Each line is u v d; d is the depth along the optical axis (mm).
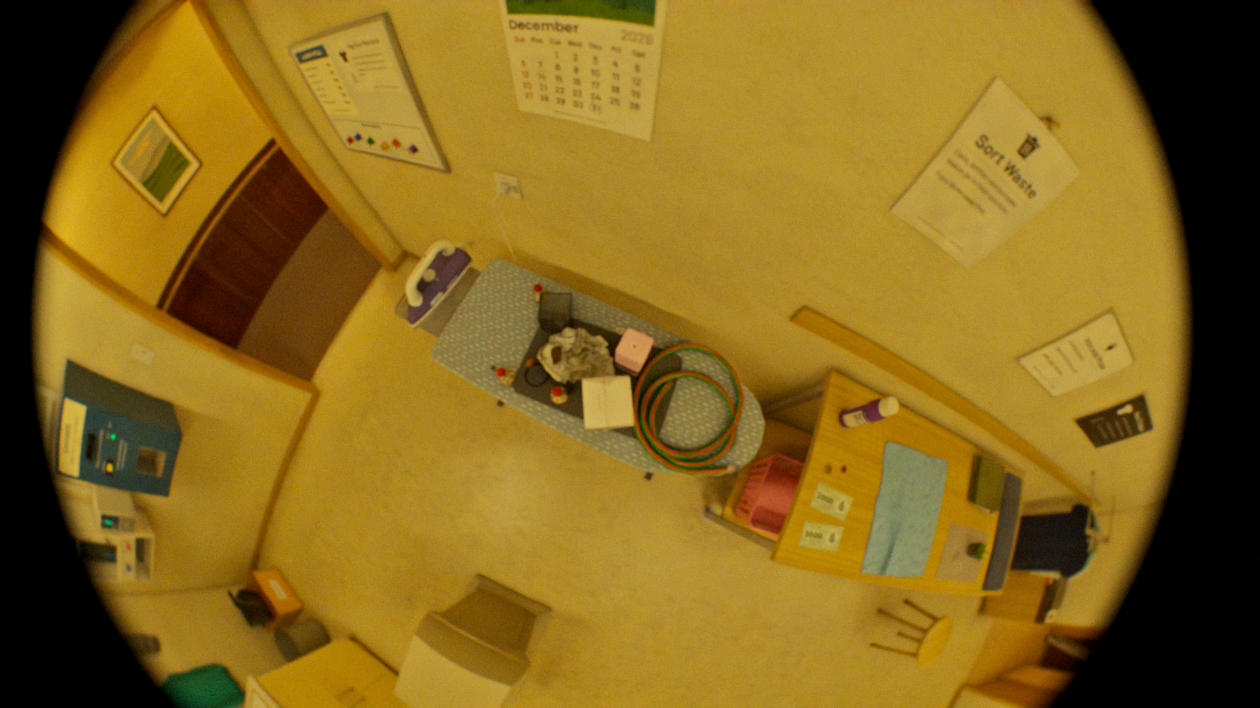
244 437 1054
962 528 655
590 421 672
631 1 329
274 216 1705
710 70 390
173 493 545
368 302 1847
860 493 754
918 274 483
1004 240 296
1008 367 463
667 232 775
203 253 1174
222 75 730
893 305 586
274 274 1894
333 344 1724
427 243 1613
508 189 858
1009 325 394
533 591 1275
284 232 1857
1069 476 461
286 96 746
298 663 555
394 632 1089
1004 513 631
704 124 482
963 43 150
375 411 1584
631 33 378
